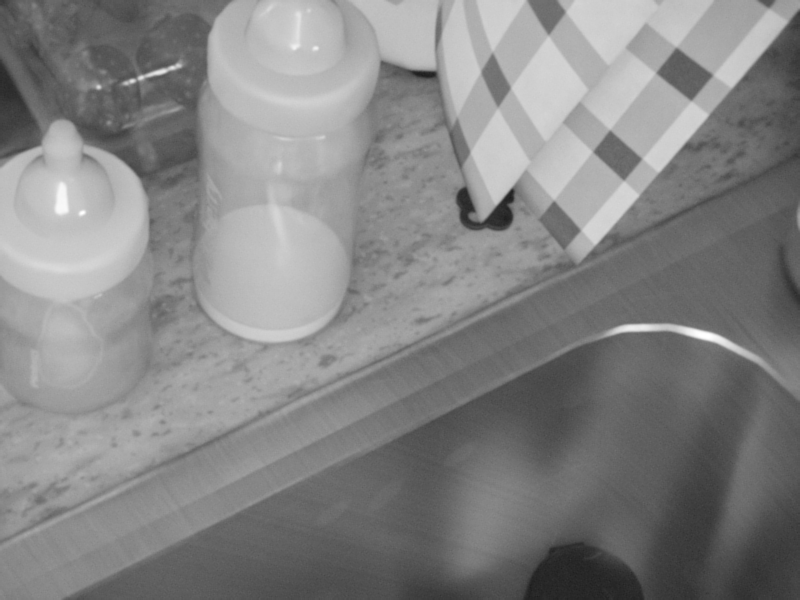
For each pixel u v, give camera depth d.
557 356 0.690
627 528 0.795
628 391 0.729
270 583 0.681
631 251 0.719
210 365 0.671
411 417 0.663
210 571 0.648
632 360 0.714
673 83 0.537
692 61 0.528
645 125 0.554
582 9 0.528
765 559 0.743
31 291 0.597
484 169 0.608
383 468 0.670
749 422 0.718
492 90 0.585
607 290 0.708
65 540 0.616
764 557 0.743
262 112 0.582
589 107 0.564
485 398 0.679
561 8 0.535
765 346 0.701
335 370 0.676
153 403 0.658
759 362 0.698
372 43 0.596
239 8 0.598
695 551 0.781
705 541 0.772
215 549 0.639
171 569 0.631
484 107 0.594
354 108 0.592
